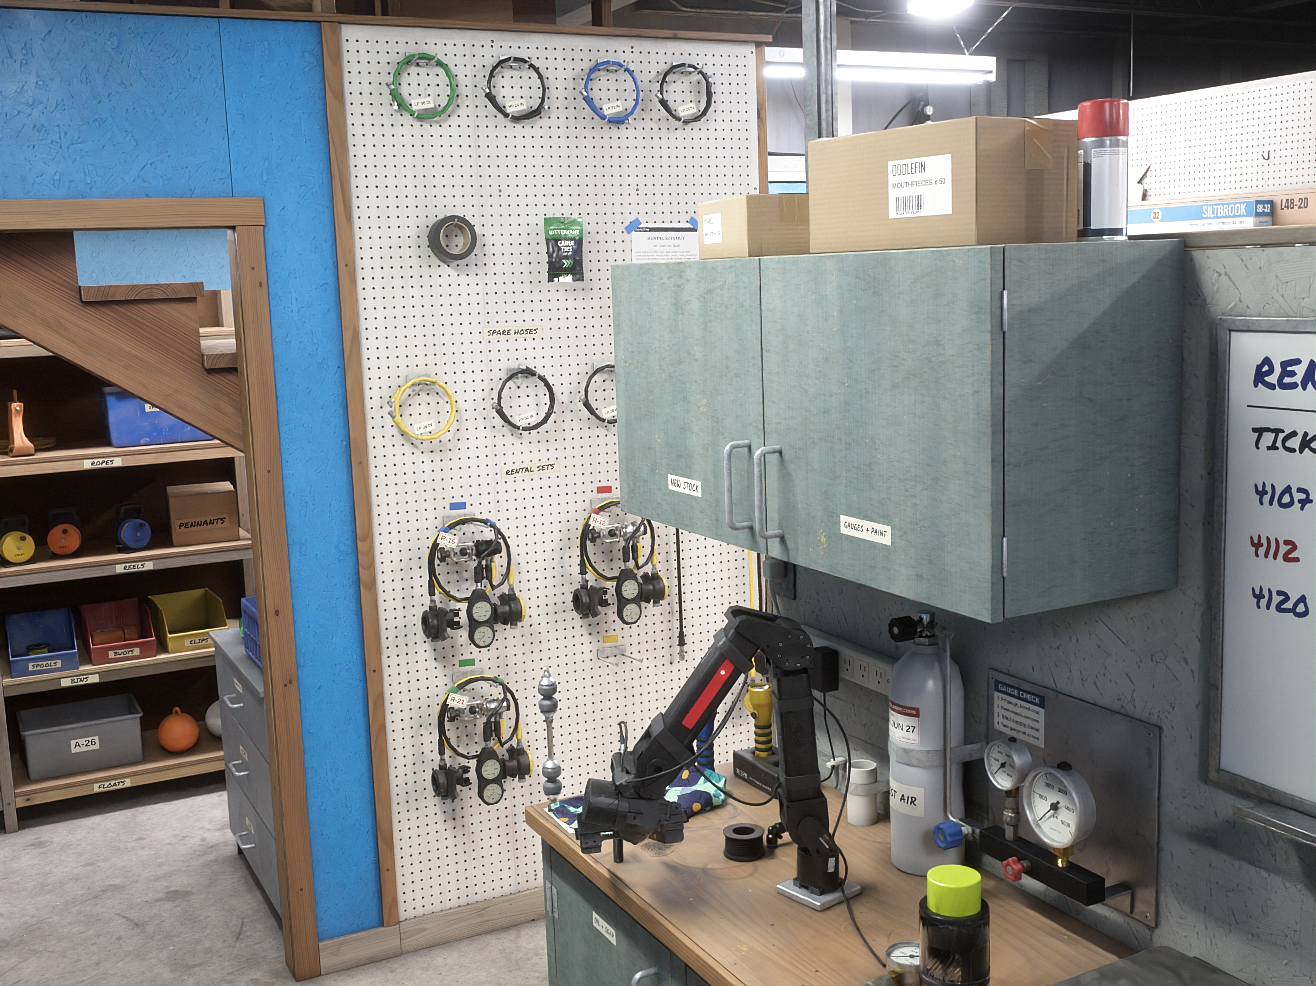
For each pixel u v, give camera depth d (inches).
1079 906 77.32
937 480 66.00
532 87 147.78
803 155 260.60
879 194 70.92
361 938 149.21
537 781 157.46
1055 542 64.73
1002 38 278.69
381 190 141.83
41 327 133.83
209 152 133.78
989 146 65.64
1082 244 63.39
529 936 154.85
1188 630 68.49
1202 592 67.48
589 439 155.48
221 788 204.12
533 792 157.39
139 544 196.55
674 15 250.09
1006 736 81.01
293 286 138.79
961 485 64.48
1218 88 217.84
